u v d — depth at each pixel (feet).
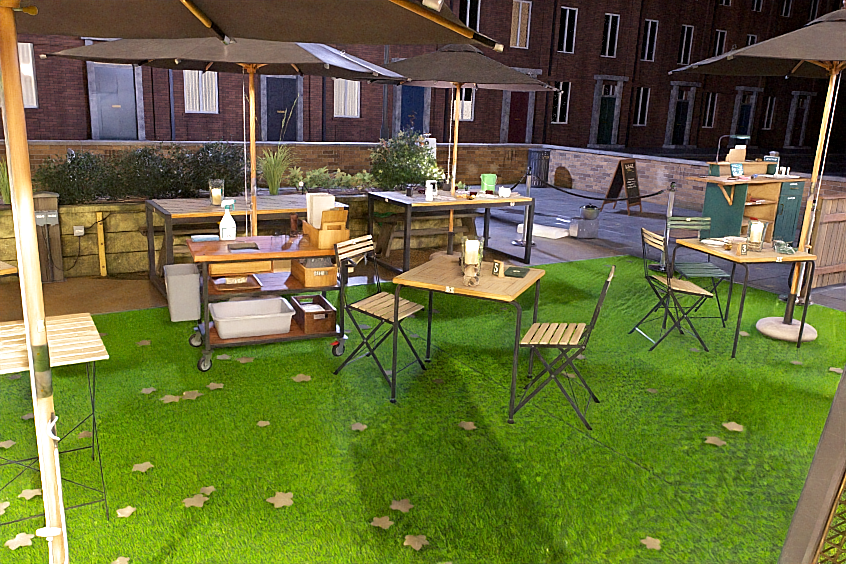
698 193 40.919
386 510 9.720
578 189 49.327
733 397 14.116
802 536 2.458
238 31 7.930
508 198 24.168
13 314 17.206
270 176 24.385
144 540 8.841
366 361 15.174
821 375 15.598
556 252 27.509
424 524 9.407
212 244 14.544
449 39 7.465
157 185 21.676
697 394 14.234
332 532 9.174
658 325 18.681
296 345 16.025
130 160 23.419
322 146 42.769
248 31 7.875
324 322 15.136
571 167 49.716
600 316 19.333
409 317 18.403
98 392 12.997
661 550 9.102
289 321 14.943
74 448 11.017
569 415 12.976
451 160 48.082
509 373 14.894
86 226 20.679
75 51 14.895
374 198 23.774
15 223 5.261
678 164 41.912
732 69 19.711
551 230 30.414
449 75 20.727
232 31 7.962
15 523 9.068
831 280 23.304
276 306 15.832
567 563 8.741
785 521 9.882
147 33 8.225
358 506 9.731
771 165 31.015
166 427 11.805
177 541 8.850
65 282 20.226
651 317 19.408
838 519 9.990
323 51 16.093
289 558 8.619
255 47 14.631
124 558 8.399
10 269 12.204
